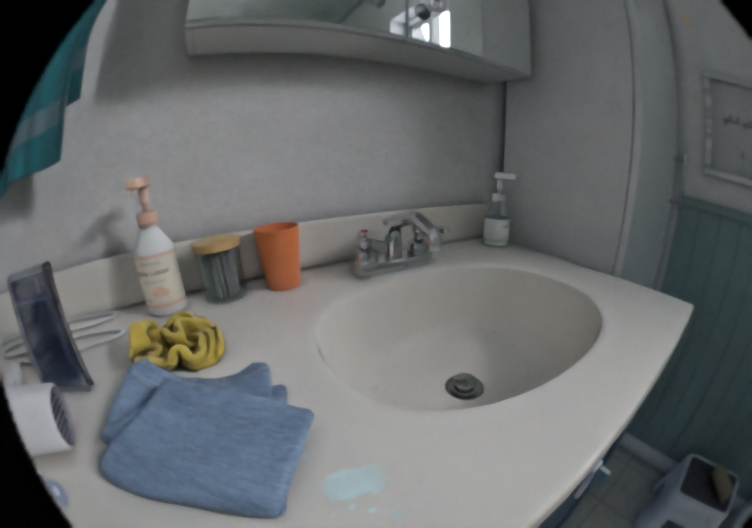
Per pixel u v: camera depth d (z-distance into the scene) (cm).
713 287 67.6
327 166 55.3
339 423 23.1
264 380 26.0
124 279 38.7
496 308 61.0
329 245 58.3
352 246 61.2
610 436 20.5
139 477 13.4
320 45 42.0
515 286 59.0
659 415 86.5
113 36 24.4
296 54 44.8
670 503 57.2
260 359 30.6
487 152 76.2
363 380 47.0
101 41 23.1
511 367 51.6
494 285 60.3
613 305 42.3
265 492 15.1
